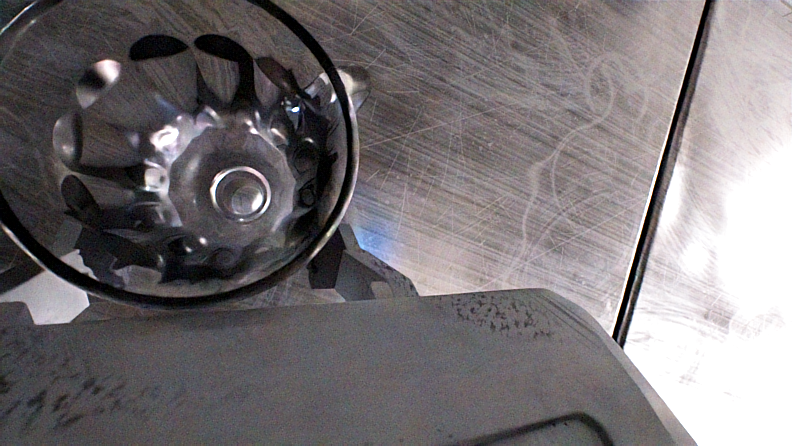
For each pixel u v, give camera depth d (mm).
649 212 292
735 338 305
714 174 302
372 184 226
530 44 258
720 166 304
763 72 320
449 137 240
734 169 308
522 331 96
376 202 226
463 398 76
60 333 67
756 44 318
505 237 249
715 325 299
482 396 77
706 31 305
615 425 79
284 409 65
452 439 68
